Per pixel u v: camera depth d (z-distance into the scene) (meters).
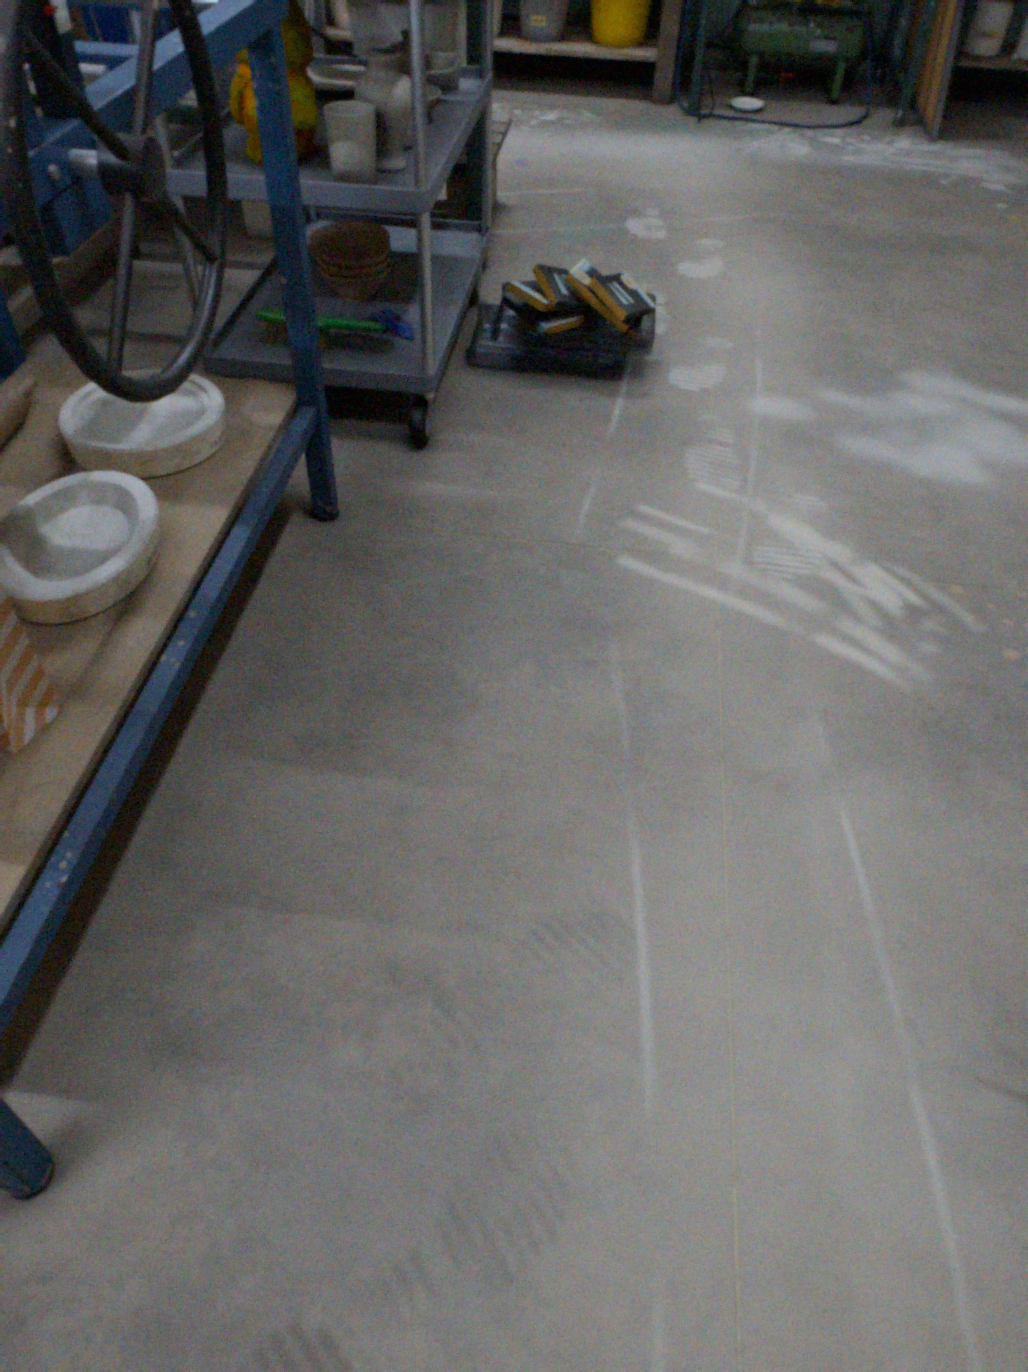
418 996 1.179
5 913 0.957
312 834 1.340
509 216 2.938
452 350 2.332
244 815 1.358
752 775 1.438
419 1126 1.072
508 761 1.442
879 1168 1.057
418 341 2.036
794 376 2.295
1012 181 3.300
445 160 1.761
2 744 1.085
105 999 1.164
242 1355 0.921
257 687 1.532
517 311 2.265
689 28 4.083
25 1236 0.985
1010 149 3.541
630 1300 0.962
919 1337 0.948
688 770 1.441
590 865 1.318
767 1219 1.018
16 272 2.558
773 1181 1.044
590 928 1.251
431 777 1.416
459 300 2.179
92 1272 0.965
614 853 1.333
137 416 1.565
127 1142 1.051
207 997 1.169
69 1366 0.911
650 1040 1.149
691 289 2.615
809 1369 0.927
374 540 1.804
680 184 3.178
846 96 3.956
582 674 1.575
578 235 2.852
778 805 1.400
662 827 1.366
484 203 2.384
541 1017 1.165
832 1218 1.020
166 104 1.013
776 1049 1.146
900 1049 1.151
